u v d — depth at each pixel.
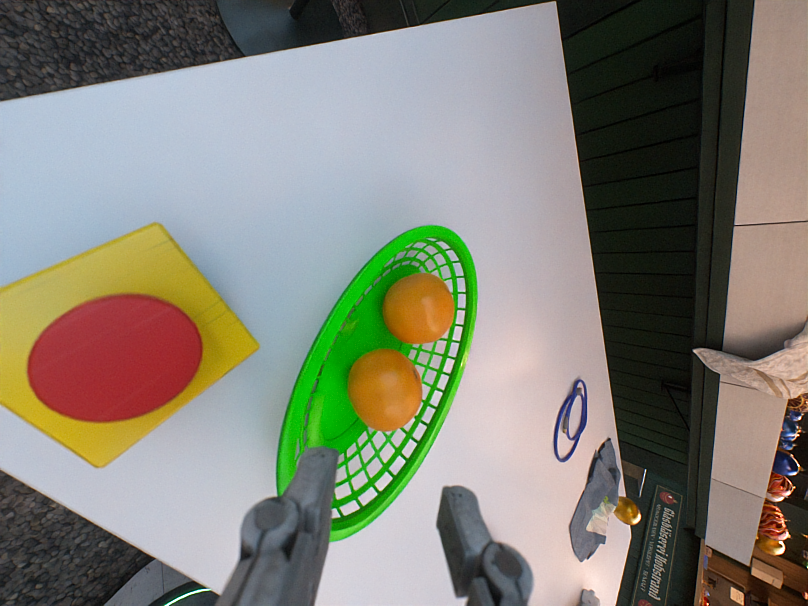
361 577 0.263
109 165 0.142
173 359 0.100
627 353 1.099
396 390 0.196
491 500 0.409
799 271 0.500
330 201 0.219
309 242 0.210
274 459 0.204
